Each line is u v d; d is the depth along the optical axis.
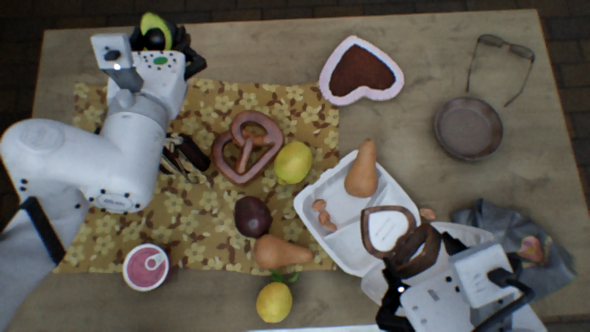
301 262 0.765
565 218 0.812
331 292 0.773
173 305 0.768
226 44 0.928
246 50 0.923
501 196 0.826
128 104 0.467
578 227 0.807
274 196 0.826
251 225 0.742
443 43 0.927
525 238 0.775
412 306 0.376
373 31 0.936
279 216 0.814
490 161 0.847
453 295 0.365
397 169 0.842
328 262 0.788
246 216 0.747
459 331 0.330
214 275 0.783
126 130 0.450
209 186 0.832
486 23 0.942
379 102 0.886
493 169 0.842
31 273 0.399
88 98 0.889
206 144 0.858
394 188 0.798
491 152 0.830
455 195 0.826
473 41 0.928
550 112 0.878
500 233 0.745
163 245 0.798
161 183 0.834
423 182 0.834
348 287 0.776
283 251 0.741
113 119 0.462
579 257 0.791
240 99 0.887
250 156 0.850
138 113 0.472
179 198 0.825
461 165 0.844
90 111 0.880
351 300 0.769
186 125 0.871
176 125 0.871
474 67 0.909
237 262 0.788
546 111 0.878
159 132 0.482
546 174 0.838
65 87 0.898
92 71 0.909
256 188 0.831
